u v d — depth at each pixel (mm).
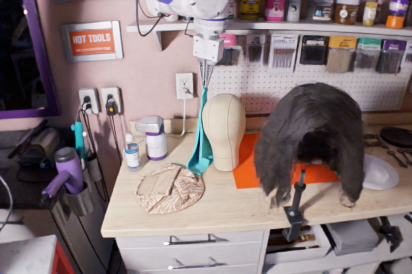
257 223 793
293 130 588
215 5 528
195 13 523
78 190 989
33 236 1013
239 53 1109
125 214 823
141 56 1109
